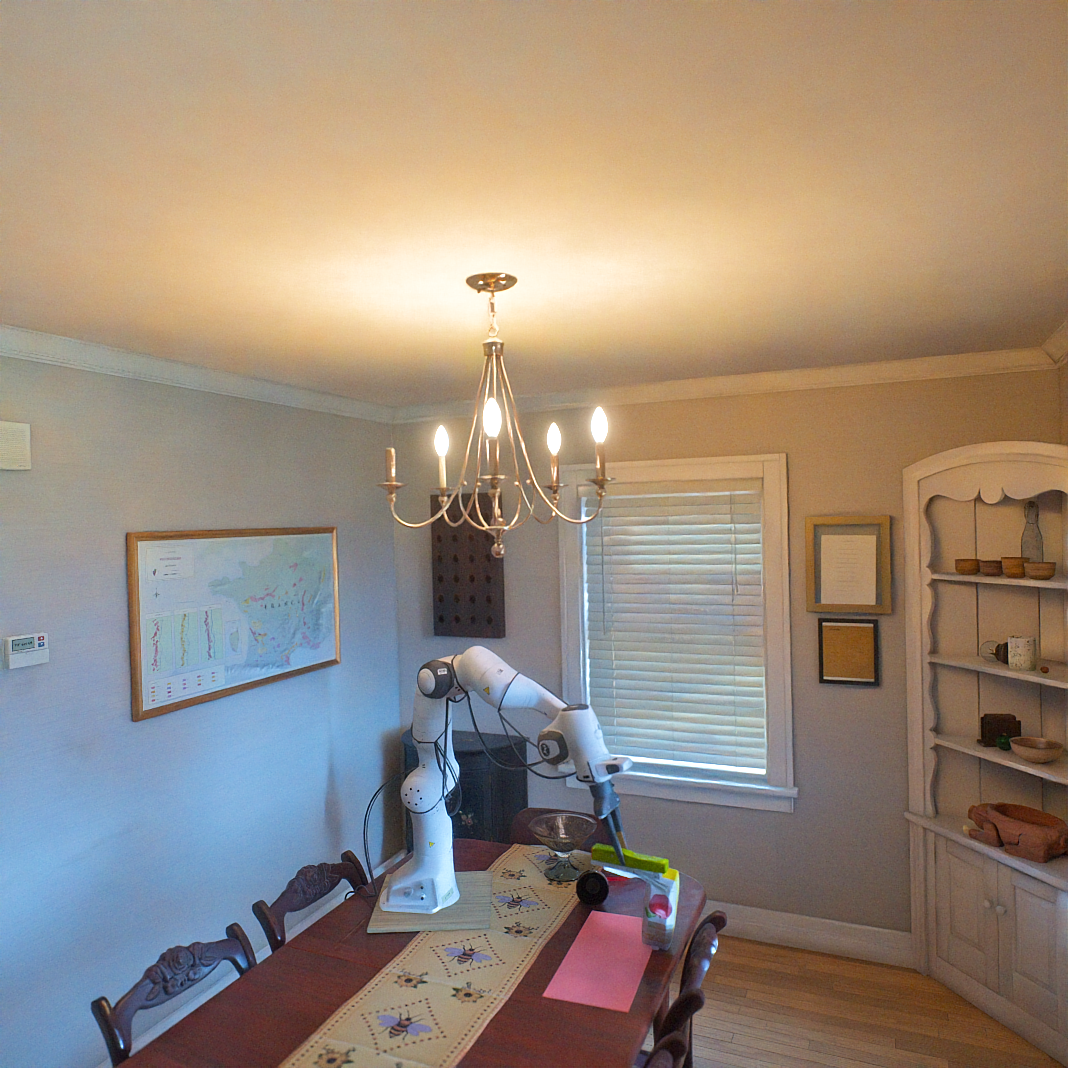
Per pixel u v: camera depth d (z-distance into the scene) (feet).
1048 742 9.269
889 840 10.672
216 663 9.897
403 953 6.598
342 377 10.556
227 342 8.375
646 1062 5.142
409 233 5.348
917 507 10.286
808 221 5.311
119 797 8.670
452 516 12.984
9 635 7.609
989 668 9.383
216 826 9.920
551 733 6.340
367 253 5.723
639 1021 5.639
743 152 4.270
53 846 7.969
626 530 12.136
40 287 6.311
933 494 10.079
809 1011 9.674
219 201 4.737
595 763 6.128
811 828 11.065
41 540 7.919
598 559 12.323
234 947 6.508
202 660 9.694
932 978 10.283
